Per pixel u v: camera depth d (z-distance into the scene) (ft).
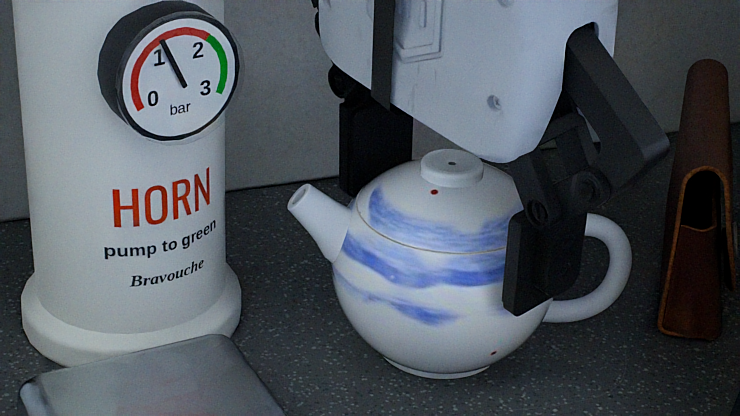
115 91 1.429
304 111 2.046
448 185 1.591
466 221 1.563
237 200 2.047
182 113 1.484
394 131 1.714
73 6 1.442
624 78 1.365
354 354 1.708
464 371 1.639
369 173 1.719
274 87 2.010
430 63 1.420
